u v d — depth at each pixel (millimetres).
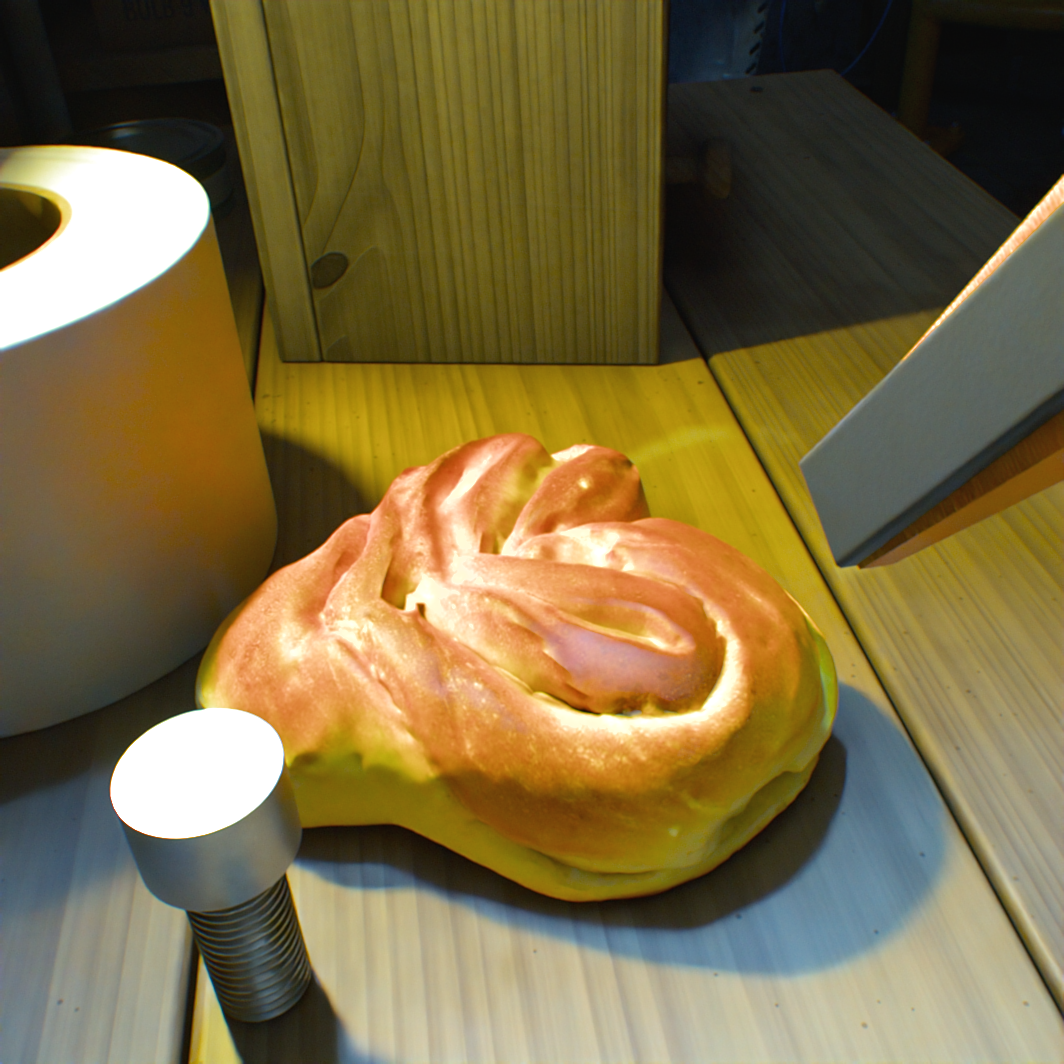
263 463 358
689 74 2084
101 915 262
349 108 403
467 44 385
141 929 259
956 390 73
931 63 2977
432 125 403
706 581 267
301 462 408
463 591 273
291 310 452
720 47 2109
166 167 341
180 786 204
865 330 463
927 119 3077
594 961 246
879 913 252
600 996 240
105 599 299
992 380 70
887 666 312
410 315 447
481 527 297
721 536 361
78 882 270
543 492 302
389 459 406
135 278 278
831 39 1951
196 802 201
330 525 377
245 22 389
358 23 385
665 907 256
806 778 269
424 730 250
